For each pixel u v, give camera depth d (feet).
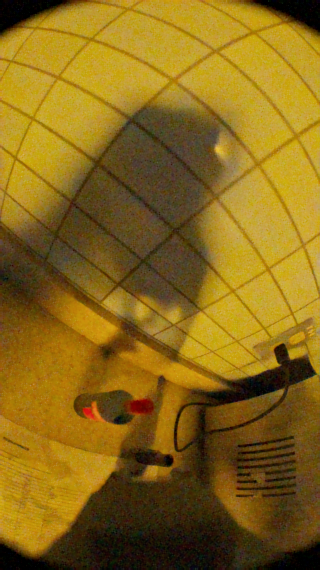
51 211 0.529
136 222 0.534
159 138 0.361
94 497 0.176
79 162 0.415
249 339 0.846
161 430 0.895
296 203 0.402
